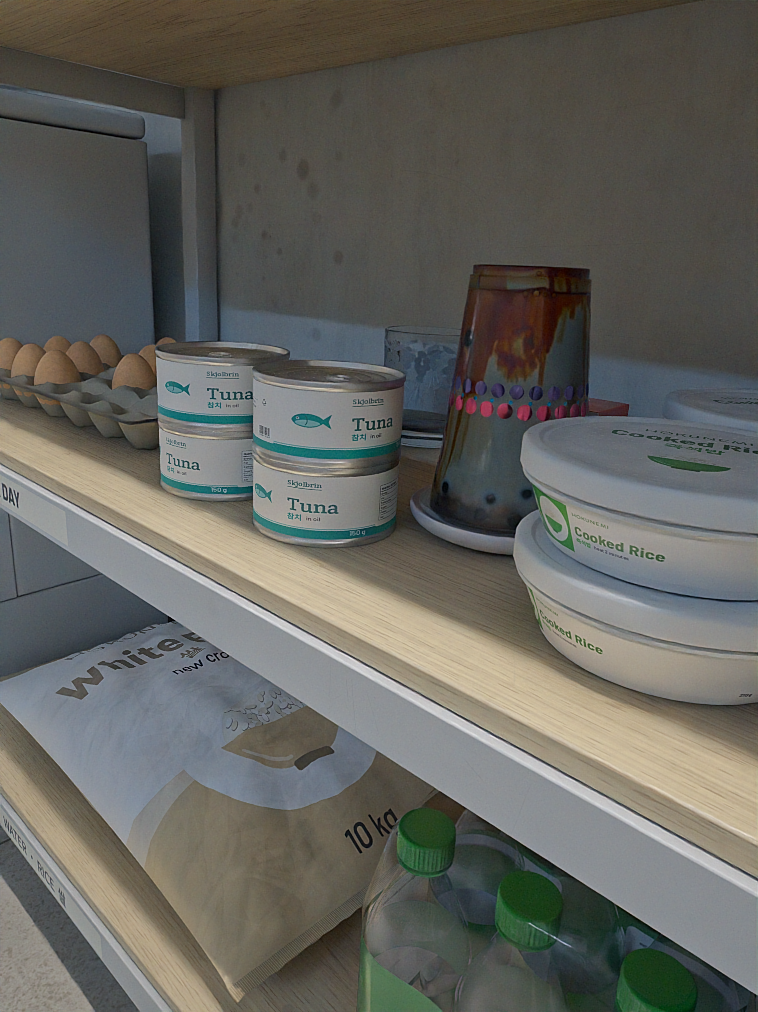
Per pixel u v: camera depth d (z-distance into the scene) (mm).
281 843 587
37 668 830
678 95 535
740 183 519
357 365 450
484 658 298
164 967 553
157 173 999
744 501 236
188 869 567
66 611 979
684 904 223
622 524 258
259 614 352
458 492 405
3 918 747
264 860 573
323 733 688
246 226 893
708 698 271
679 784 231
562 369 381
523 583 371
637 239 575
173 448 464
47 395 619
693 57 524
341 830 607
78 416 626
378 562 387
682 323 564
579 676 289
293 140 811
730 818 218
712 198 533
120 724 686
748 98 505
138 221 916
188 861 572
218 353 470
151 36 662
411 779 667
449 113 669
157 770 639
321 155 787
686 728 260
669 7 528
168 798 612
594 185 590
